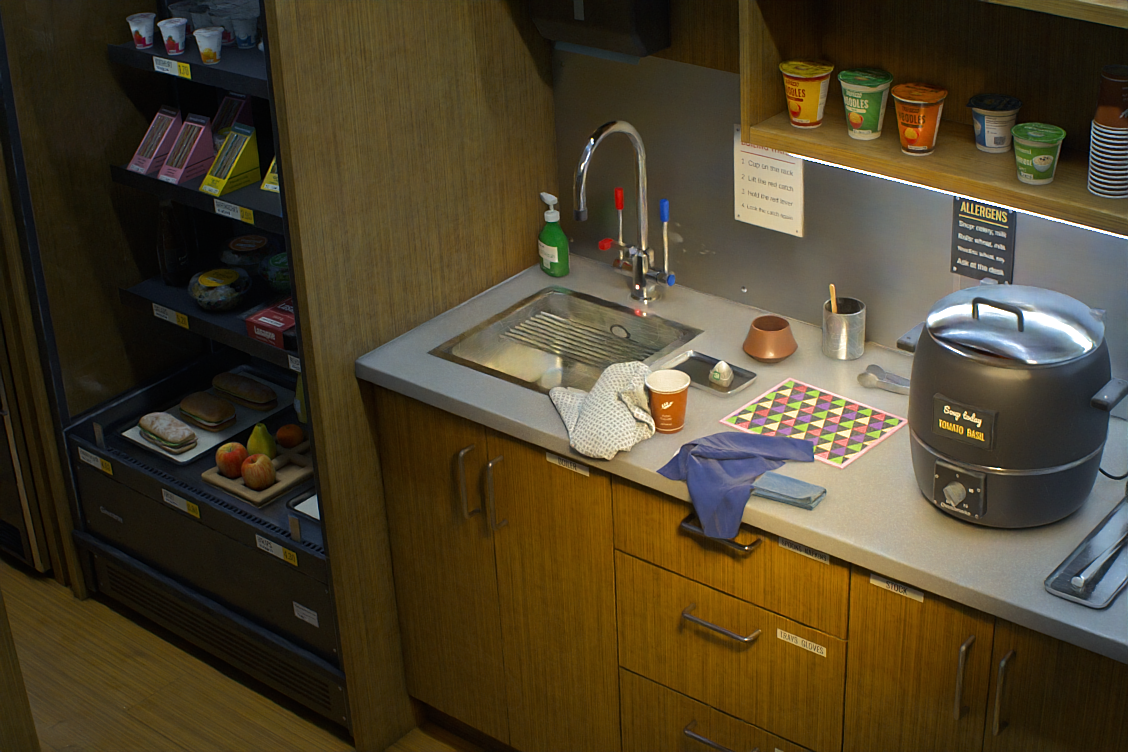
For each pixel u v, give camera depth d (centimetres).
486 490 348.9
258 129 430.1
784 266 357.0
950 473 284.0
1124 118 278.7
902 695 299.1
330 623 382.8
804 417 324.8
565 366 383.5
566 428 325.9
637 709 345.2
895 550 286.0
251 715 405.9
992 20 305.6
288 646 394.0
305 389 353.9
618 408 319.9
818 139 312.5
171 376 448.6
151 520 416.0
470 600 365.9
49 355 416.6
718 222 363.6
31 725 267.5
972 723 291.3
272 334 396.0
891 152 305.7
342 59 329.1
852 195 339.7
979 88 312.7
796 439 315.6
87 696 413.9
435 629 377.6
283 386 454.7
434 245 362.8
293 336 392.8
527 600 353.9
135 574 426.3
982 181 292.7
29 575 460.6
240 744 396.7
